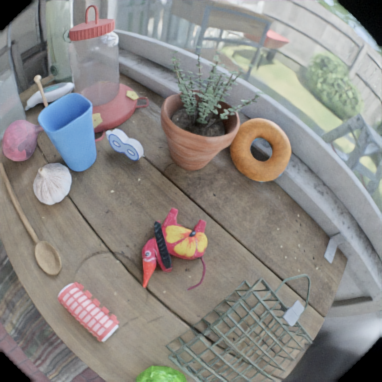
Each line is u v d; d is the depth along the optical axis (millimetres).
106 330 146
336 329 463
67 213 227
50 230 211
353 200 253
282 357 158
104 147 285
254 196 286
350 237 246
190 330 186
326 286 229
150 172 276
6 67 611
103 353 152
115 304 187
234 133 213
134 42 373
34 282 173
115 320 163
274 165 259
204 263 211
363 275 240
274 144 257
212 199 272
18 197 219
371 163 1961
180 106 252
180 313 195
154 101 354
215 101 198
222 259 234
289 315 162
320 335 601
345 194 263
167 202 259
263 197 288
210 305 204
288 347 178
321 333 581
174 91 338
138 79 381
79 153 221
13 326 548
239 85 297
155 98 359
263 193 291
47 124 194
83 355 143
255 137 269
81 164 241
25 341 529
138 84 378
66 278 188
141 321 183
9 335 491
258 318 200
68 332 155
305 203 286
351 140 1000
